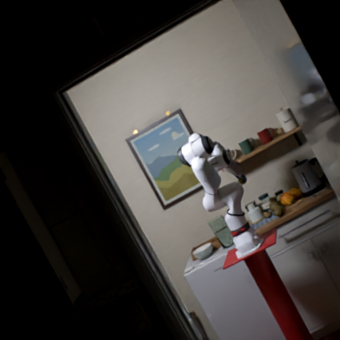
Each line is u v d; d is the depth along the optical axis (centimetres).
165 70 445.0
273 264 361.7
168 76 445.2
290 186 444.3
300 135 439.3
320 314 401.8
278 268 401.5
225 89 441.7
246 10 198.6
